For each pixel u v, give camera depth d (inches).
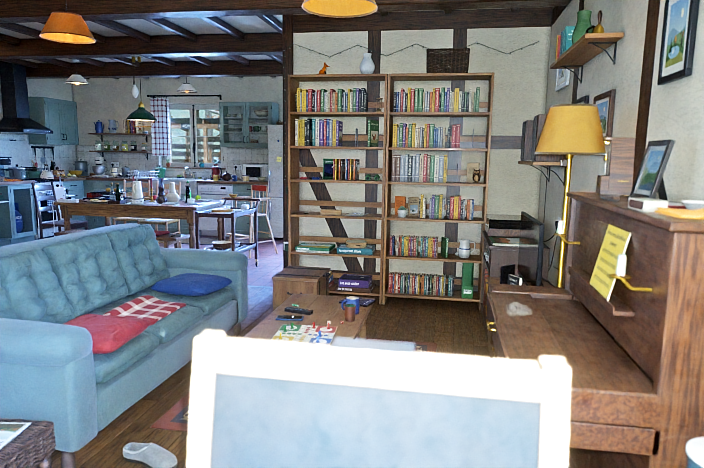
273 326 113.46
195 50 238.12
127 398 100.92
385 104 182.18
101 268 127.14
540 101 184.89
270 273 240.66
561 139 93.23
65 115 347.95
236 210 243.11
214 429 31.53
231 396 31.43
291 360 30.75
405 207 193.80
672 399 51.08
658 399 51.30
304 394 30.70
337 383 30.40
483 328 167.81
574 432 53.21
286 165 203.39
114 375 96.06
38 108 330.26
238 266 151.44
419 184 184.19
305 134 191.13
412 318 177.00
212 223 342.95
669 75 77.85
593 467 73.73
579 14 118.42
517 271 148.60
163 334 112.71
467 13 184.76
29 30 229.28
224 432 31.42
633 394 51.71
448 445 29.22
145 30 231.17
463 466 29.04
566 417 28.10
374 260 203.64
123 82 364.31
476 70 187.05
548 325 73.25
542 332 70.17
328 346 31.82
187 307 128.13
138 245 142.27
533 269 124.37
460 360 30.15
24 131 306.95
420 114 180.68
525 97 185.55
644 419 51.82
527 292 90.32
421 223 198.43
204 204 246.64
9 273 101.11
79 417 86.41
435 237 191.33
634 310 60.57
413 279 192.06
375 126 188.30
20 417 86.78
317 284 163.29
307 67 197.25
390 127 187.03
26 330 85.01
